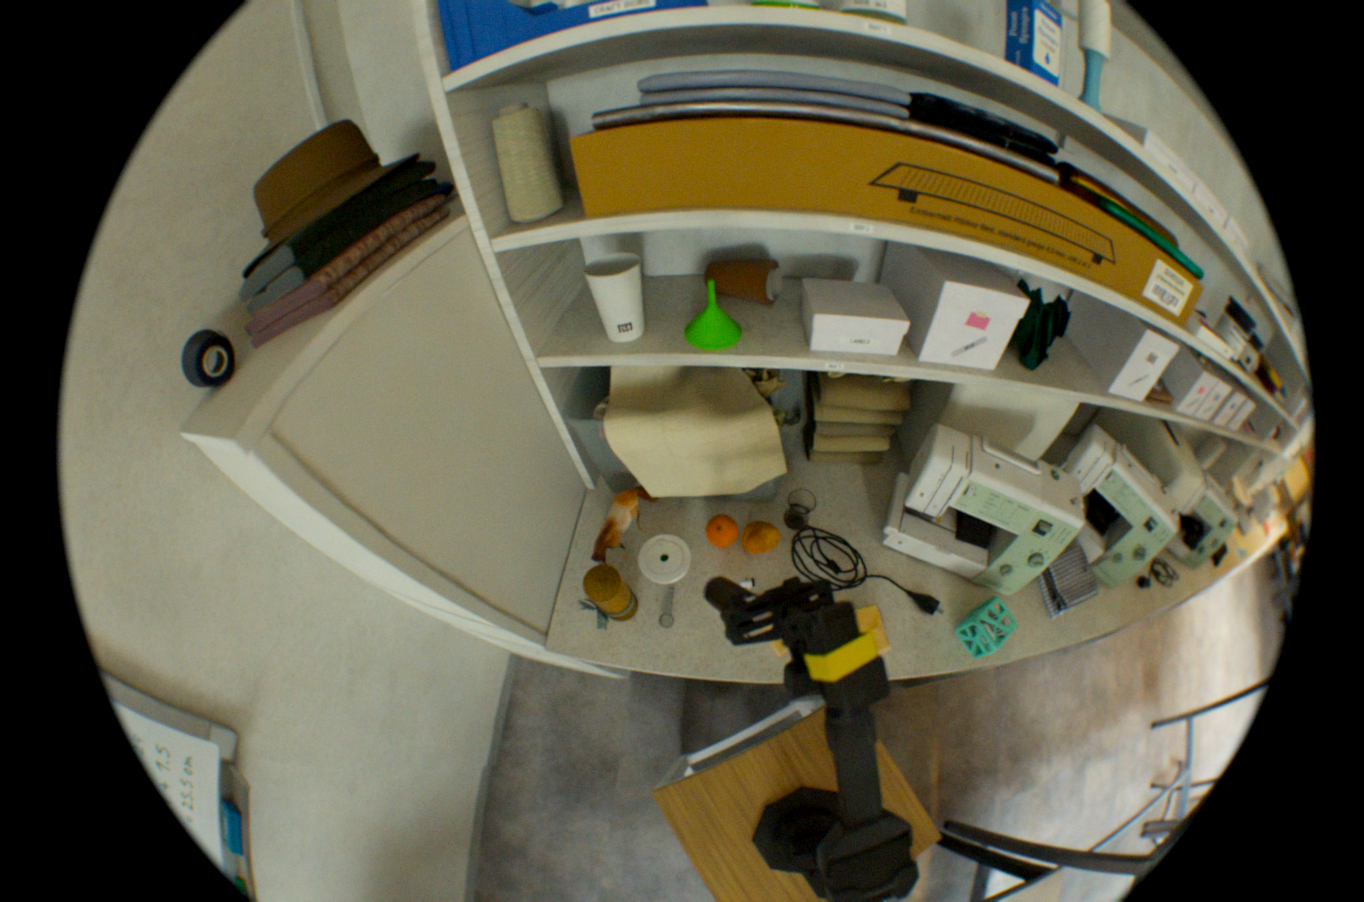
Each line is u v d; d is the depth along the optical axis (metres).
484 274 0.472
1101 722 0.680
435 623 0.880
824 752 0.578
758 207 0.392
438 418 0.417
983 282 0.415
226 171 0.166
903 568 0.722
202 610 0.219
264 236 0.213
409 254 0.321
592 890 0.685
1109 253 0.269
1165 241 0.196
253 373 0.222
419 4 0.139
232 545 0.315
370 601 0.655
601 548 0.670
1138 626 0.871
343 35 0.214
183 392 0.214
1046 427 0.651
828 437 0.844
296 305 0.250
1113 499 0.506
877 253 0.638
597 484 0.936
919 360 0.528
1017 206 0.293
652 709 1.177
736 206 0.396
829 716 0.289
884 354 0.542
